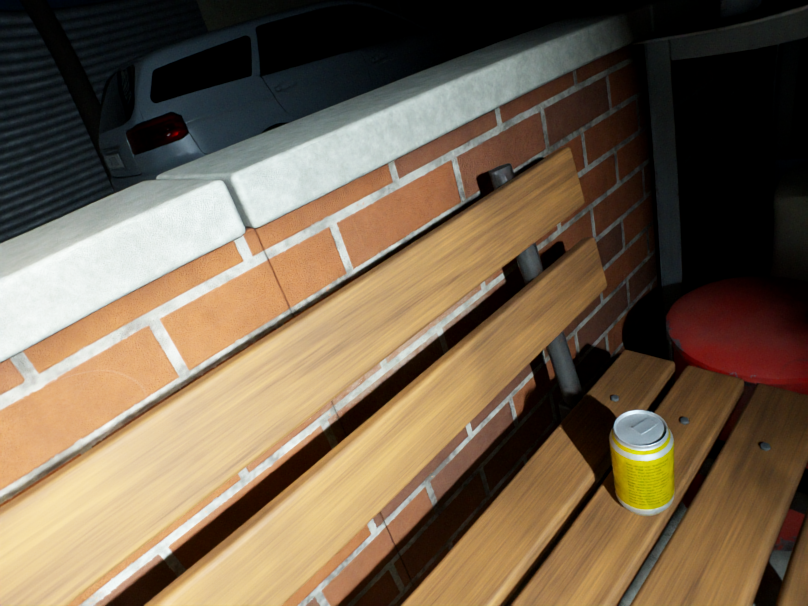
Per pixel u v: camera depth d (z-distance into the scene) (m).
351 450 0.517
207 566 0.433
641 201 1.137
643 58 1.042
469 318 0.808
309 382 0.485
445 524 0.856
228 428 0.438
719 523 0.540
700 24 0.960
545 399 1.006
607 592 0.513
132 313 0.475
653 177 1.159
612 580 0.523
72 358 0.446
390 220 0.665
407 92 0.692
